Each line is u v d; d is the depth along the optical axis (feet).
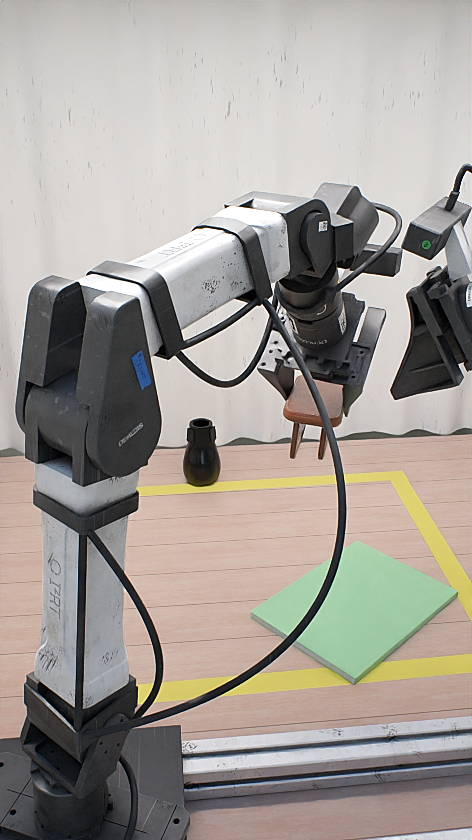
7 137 3.878
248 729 2.716
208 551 3.700
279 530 3.864
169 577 3.514
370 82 3.965
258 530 3.864
